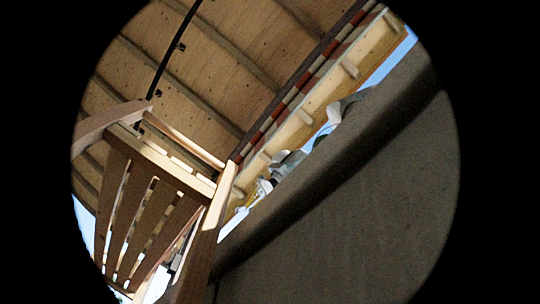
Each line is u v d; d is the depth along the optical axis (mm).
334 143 220
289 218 252
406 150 155
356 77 1686
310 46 1687
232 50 1674
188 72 1880
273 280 204
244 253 293
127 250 478
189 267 213
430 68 151
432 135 138
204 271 223
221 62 1817
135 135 301
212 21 1642
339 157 205
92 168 2596
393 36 1543
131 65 1866
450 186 104
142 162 294
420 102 170
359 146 197
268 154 2233
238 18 1619
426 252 97
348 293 127
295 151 810
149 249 468
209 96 1983
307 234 204
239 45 1733
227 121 2046
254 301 207
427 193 119
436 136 134
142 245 460
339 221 178
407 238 115
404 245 114
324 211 203
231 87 1924
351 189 189
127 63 1855
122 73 1909
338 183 219
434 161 126
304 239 204
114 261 521
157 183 353
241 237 285
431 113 148
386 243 126
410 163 145
